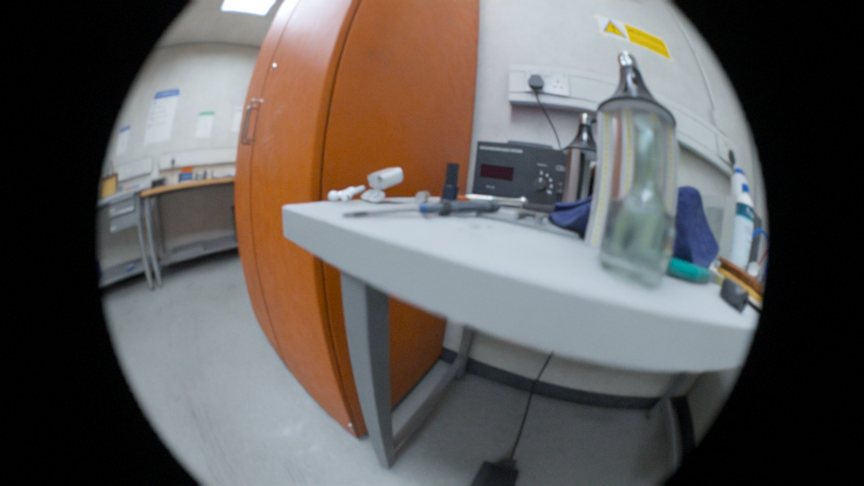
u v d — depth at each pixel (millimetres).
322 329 316
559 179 336
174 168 877
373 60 268
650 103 61
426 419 615
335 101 243
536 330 70
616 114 95
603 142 114
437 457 450
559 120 538
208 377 405
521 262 83
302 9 261
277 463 254
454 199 226
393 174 223
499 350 789
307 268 296
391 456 360
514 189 385
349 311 217
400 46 302
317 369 399
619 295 55
